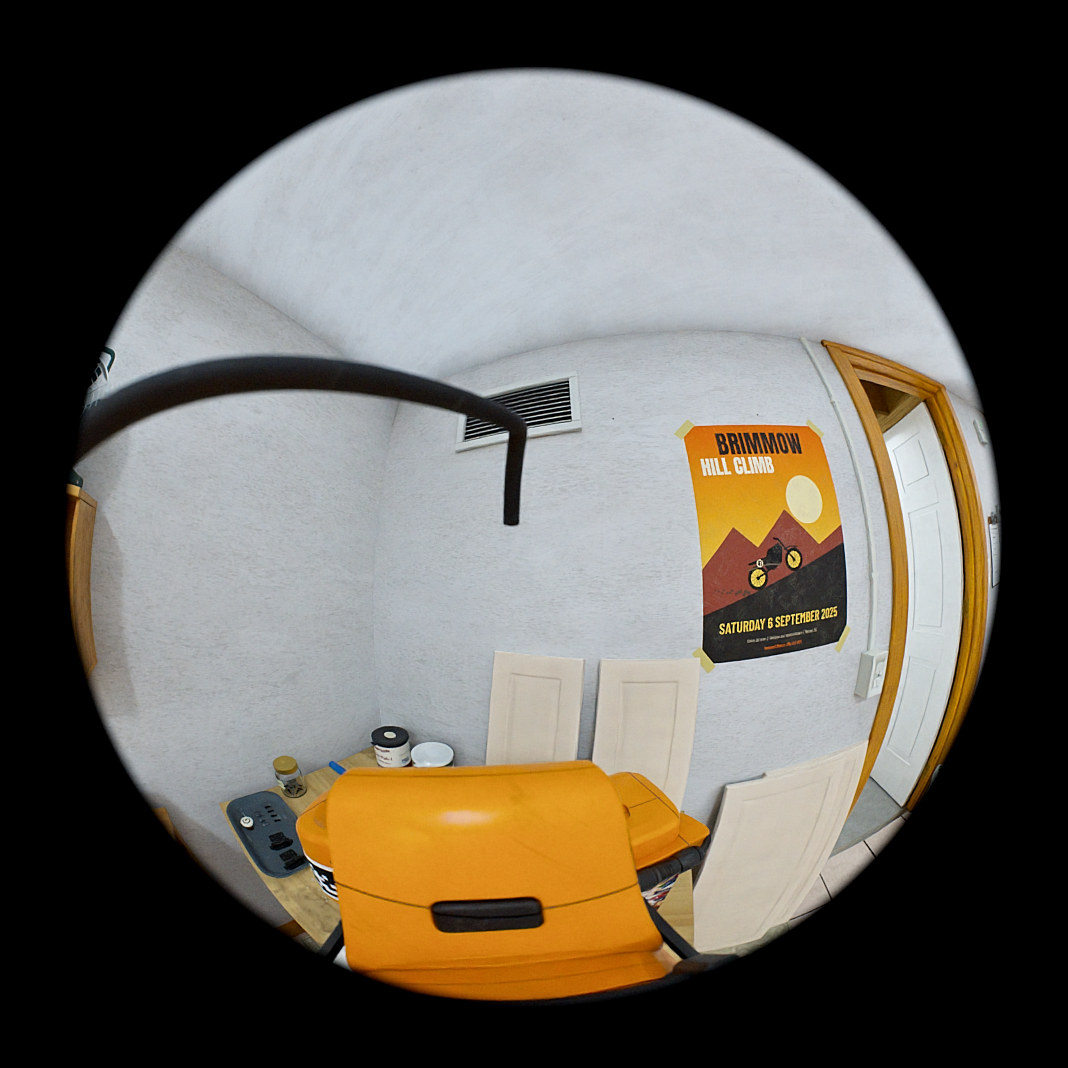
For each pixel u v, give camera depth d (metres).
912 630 0.411
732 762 0.410
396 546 0.828
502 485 0.724
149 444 0.158
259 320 0.348
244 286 0.248
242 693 0.350
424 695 0.716
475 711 0.655
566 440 0.681
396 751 0.565
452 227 0.332
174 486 0.241
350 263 0.354
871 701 0.265
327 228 0.231
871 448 0.355
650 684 0.505
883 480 0.328
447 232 0.343
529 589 0.657
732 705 0.448
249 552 0.443
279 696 0.449
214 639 0.318
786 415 0.482
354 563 0.776
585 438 0.665
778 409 0.491
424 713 0.709
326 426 0.659
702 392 0.573
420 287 0.490
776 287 0.335
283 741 0.409
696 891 0.221
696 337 0.591
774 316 0.431
